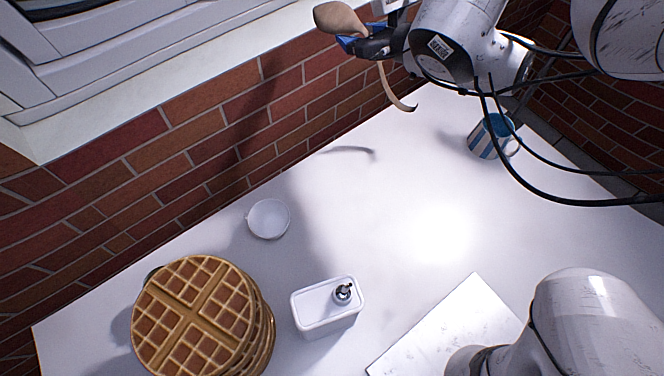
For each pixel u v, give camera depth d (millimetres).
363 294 754
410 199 870
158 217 906
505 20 1432
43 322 716
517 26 1567
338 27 654
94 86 657
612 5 227
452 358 674
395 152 941
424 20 411
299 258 791
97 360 681
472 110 1018
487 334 706
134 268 774
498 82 450
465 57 411
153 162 761
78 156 628
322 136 1148
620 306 363
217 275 515
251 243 807
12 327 854
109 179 713
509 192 885
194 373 449
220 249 799
